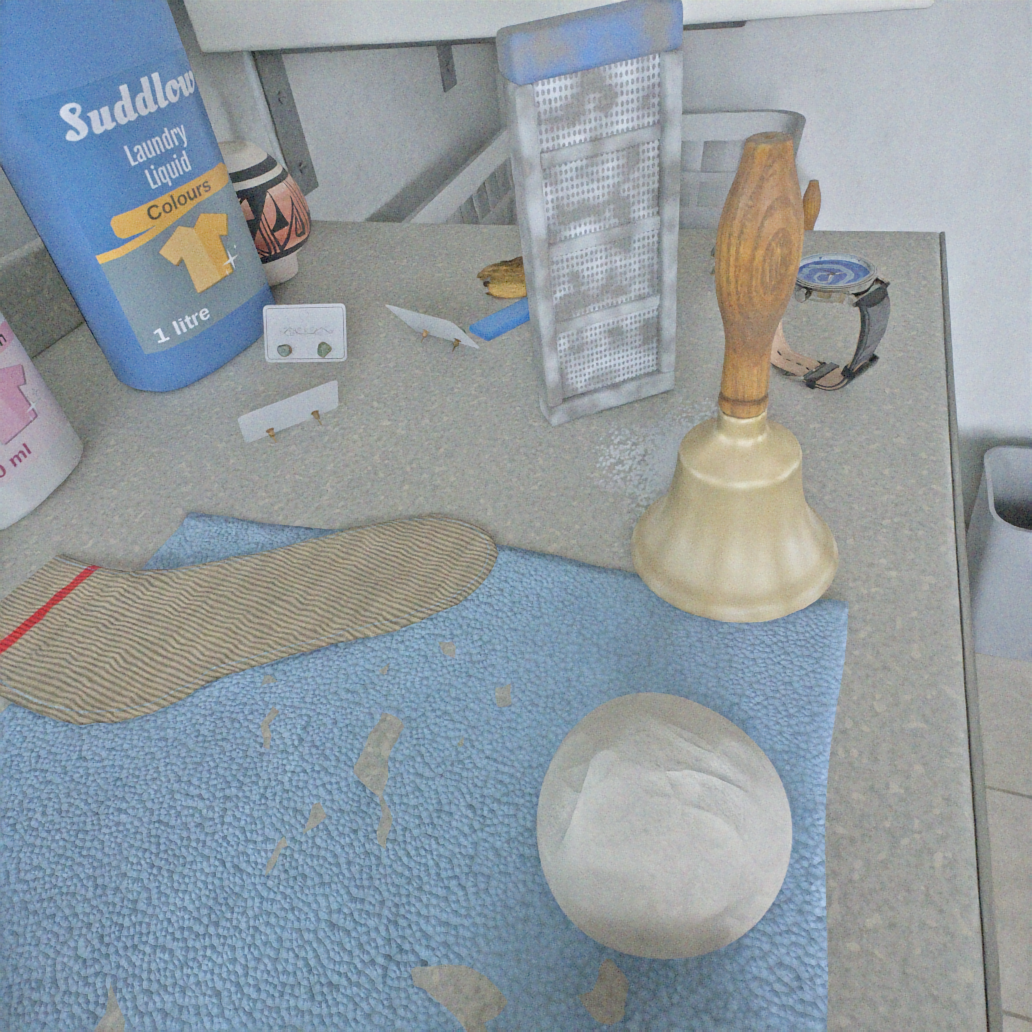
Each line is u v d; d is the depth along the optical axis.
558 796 0.195
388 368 0.472
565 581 0.320
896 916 0.216
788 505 0.285
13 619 0.341
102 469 0.426
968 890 0.219
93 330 0.463
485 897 0.231
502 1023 0.208
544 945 0.220
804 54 1.056
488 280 0.546
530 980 0.214
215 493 0.398
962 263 1.162
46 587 0.354
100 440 0.448
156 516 0.389
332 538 0.353
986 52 0.991
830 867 0.228
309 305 0.484
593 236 0.349
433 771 0.264
